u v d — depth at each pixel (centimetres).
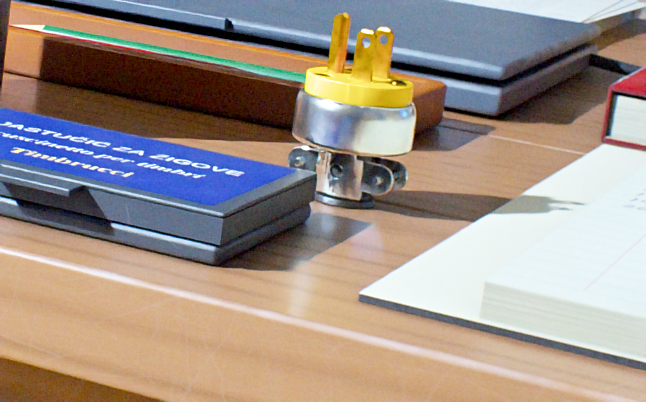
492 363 44.0
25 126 57.3
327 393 45.5
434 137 73.0
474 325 46.7
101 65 73.5
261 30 82.2
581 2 121.2
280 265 50.6
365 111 57.2
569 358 45.2
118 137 57.4
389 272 51.3
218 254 49.5
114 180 51.3
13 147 54.0
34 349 48.8
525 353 45.2
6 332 49.1
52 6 86.7
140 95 73.0
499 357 44.6
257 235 51.9
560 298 46.0
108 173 52.1
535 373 43.6
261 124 71.2
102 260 48.8
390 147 57.6
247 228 51.1
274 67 78.0
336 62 59.0
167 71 72.4
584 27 96.8
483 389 43.9
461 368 44.1
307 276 49.8
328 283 49.3
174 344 47.1
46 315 48.5
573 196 63.7
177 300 47.0
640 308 45.9
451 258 52.7
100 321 47.9
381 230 56.2
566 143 75.4
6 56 75.2
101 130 58.1
